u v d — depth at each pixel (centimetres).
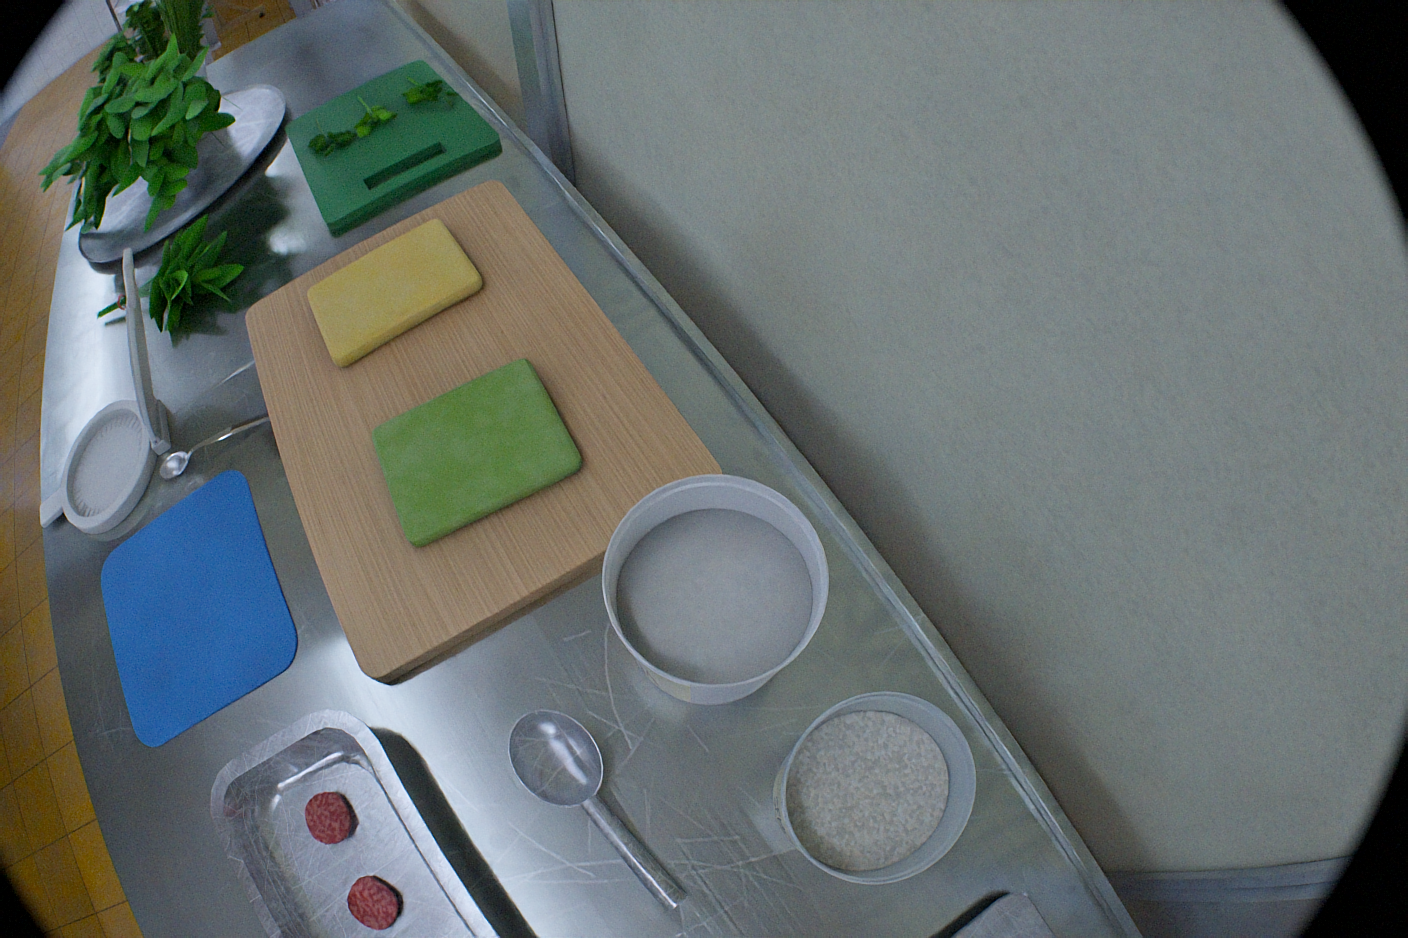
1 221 206.8
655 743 45.3
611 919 39.7
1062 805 50.2
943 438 44.8
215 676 46.3
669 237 67.2
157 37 66.6
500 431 51.6
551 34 62.3
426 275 58.7
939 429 44.7
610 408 54.7
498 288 60.5
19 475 137.5
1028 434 36.7
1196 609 29.0
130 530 52.1
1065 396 32.5
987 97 26.4
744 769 44.4
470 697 46.6
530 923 39.4
